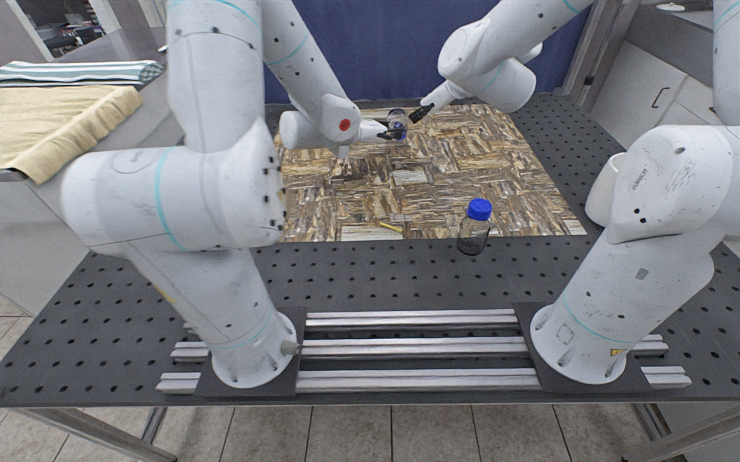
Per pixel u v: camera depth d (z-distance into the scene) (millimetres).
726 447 916
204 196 319
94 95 1203
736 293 715
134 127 1286
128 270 841
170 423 1269
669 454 942
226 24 352
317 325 674
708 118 1455
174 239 340
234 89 350
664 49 1656
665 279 388
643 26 1788
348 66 1400
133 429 1260
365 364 641
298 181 1080
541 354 598
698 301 706
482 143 1196
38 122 1065
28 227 1044
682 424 1052
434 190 1015
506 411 1246
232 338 495
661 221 337
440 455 1157
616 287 436
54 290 1302
